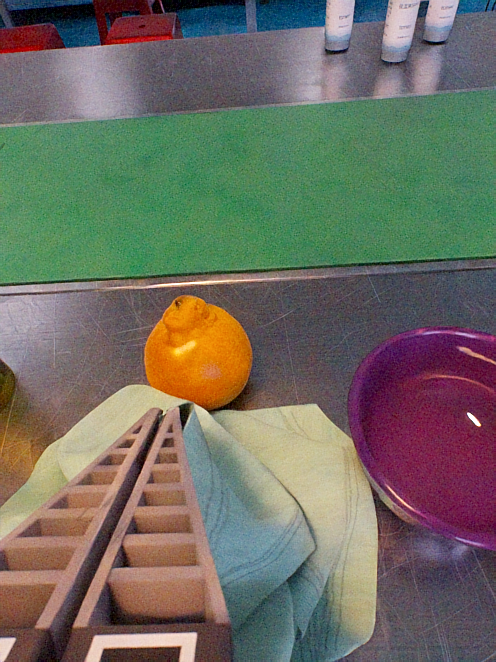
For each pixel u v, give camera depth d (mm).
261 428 257
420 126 494
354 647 203
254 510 197
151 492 116
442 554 227
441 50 623
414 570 223
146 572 88
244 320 336
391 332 319
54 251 402
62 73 673
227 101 573
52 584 87
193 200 436
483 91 534
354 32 691
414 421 263
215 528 167
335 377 298
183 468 126
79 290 370
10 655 72
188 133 523
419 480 242
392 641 206
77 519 106
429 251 366
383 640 206
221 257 380
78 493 116
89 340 335
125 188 459
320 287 352
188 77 630
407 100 534
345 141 485
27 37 1738
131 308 353
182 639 73
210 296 355
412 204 407
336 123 512
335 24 618
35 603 88
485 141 464
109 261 388
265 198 430
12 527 205
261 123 525
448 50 622
